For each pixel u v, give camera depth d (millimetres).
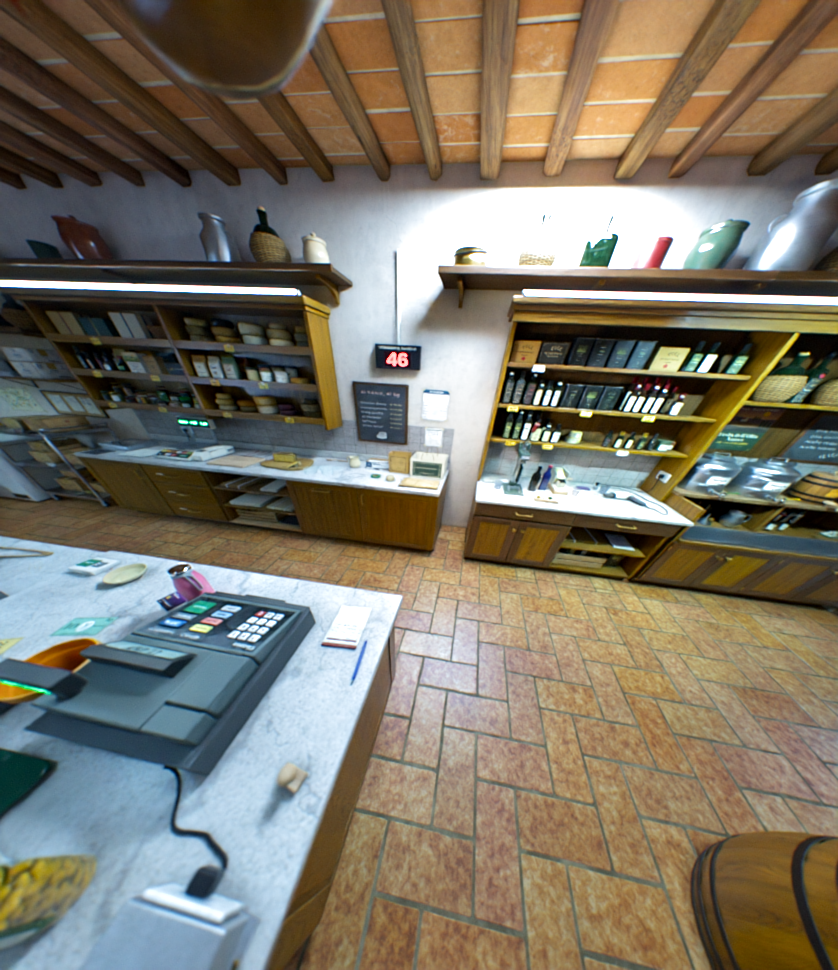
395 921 742
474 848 867
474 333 1703
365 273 1602
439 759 1066
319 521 2218
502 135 1071
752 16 729
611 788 1016
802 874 602
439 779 1011
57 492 2709
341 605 882
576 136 1110
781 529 1911
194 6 236
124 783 483
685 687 1385
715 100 942
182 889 369
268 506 2294
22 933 326
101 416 2587
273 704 610
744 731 1217
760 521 1868
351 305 1713
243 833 439
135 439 2472
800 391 1521
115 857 410
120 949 308
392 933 726
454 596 1874
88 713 466
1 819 437
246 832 440
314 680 663
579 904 784
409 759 1059
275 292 1490
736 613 1882
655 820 948
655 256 1246
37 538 2192
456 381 1898
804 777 1080
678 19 743
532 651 1523
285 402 2195
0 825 432
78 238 1554
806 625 1819
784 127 1017
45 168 1500
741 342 1521
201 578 811
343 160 1309
